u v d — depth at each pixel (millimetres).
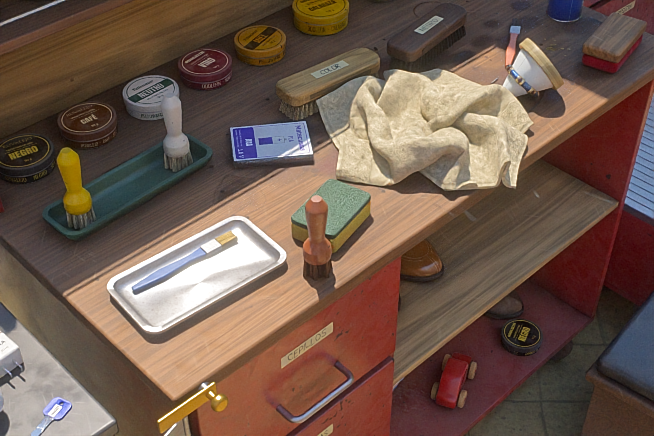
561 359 2034
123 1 1205
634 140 1655
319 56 1513
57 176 1288
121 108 1407
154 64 1485
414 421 1758
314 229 1092
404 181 1278
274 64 1496
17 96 1336
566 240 1665
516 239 1667
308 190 1264
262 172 1293
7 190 1266
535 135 1354
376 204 1243
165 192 1262
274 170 1296
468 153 1282
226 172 1293
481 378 1833
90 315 1097
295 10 1557
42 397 984
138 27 1427
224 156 1320
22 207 1240
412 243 1207
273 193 1260
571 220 1704
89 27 1365
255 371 1105
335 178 1283
